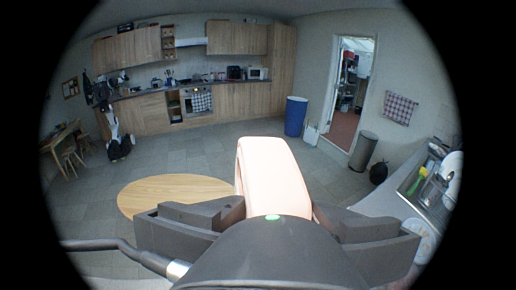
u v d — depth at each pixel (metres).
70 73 1.675
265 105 3.448
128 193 1.049
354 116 4.308
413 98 1.185
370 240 0.054
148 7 1.527
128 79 2.263
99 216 1.175
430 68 0.828
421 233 0.284
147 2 1.338
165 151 2.384
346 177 1.919
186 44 2.295
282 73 3.188
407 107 1.255
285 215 0.051
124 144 2.225
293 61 3.121
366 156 1.836
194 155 2.313
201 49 2.826
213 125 3.278
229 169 2.060
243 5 2.140
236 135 2.895
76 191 1.366
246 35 2.733
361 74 3.933
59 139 1.354
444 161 0.400
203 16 2.443
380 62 1.473
